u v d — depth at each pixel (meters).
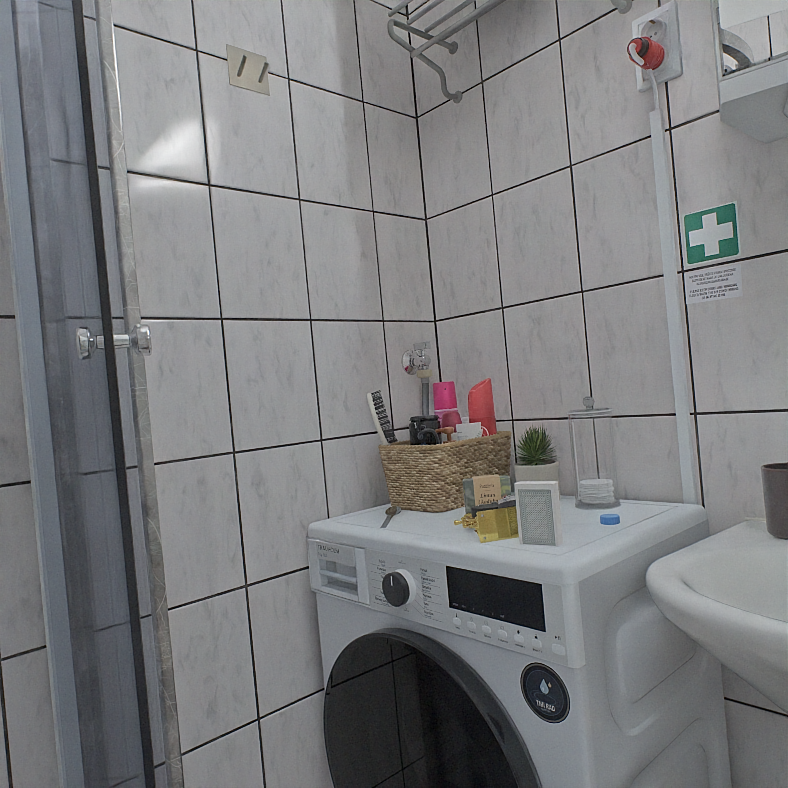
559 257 1.326
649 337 1.196
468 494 1.166
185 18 1.200
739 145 1.059
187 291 1.172
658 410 1.193
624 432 1.247
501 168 1.418
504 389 1.456
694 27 1.098
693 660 1.045
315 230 1.373
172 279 1.154
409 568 1.040
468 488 1.166
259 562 1.239
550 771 0.867
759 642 0.663
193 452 1.163
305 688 1.293
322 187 1.392
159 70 1.160
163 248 1.146
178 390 1.150
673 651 0.992
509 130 1.396
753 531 1.012
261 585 1.239
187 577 1.142
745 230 1.062
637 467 1.232
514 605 0.883
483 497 1.163
